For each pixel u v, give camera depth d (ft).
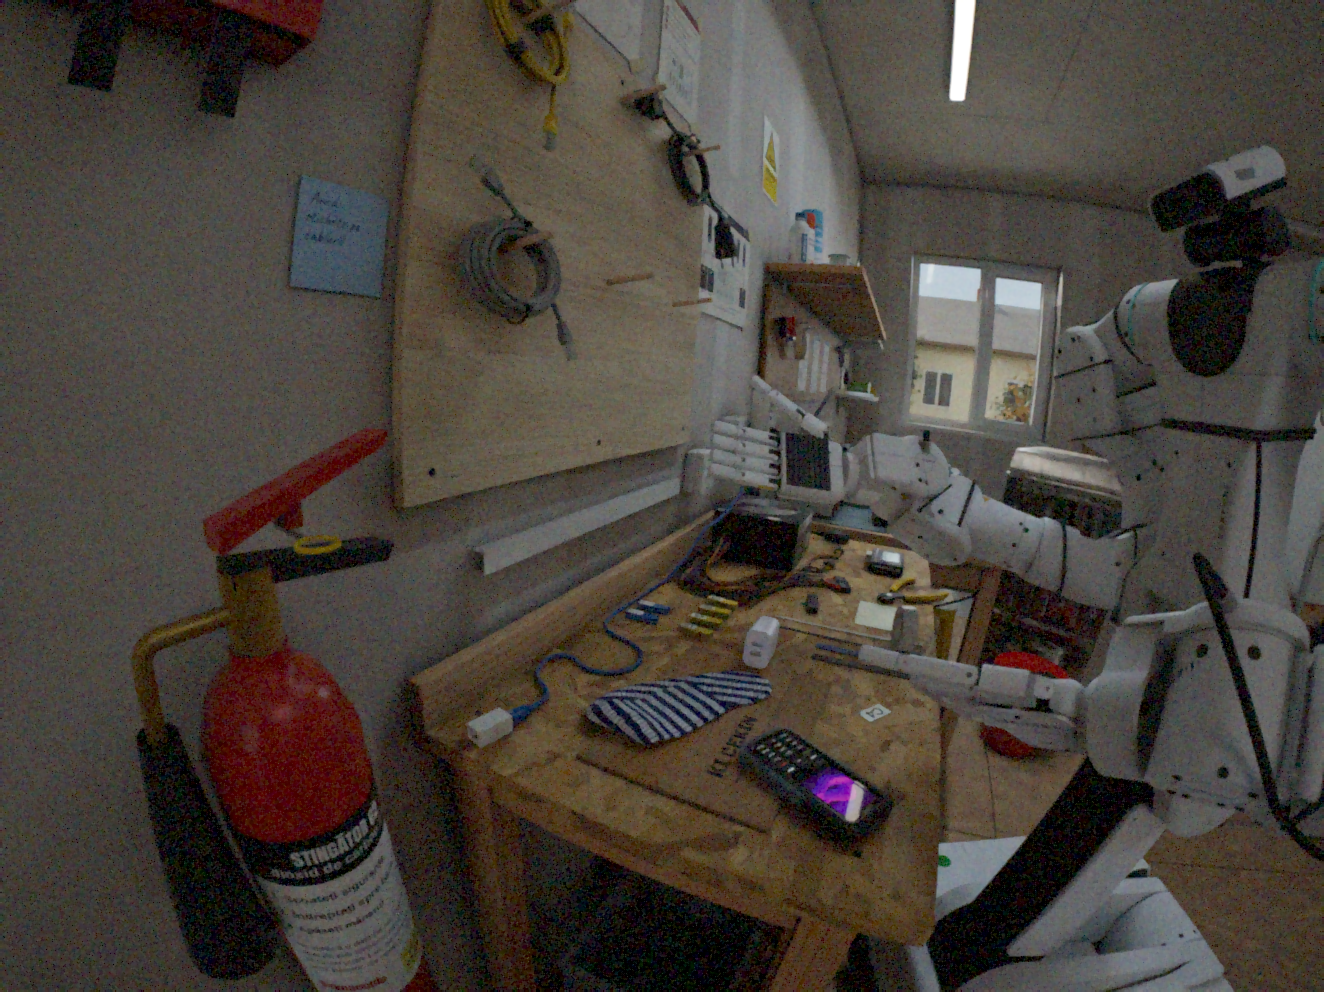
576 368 1.903
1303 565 2.936
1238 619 0.548
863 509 4.579
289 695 0.793
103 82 0.438
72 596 0.639
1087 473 5.265
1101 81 4.349
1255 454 0.964
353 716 0.926
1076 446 9.148
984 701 1.051
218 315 0.836
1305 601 2.895
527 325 1.624
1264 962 1.628
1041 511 5.718
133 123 0.572
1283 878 2.183
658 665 1.909
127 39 0.496
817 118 5.379
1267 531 1.004
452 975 1.722
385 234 1.144
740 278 3.500
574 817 1.190
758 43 3.269
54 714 0.594
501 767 1.311
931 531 2.002
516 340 1.591
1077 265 8.462
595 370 2.017
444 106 1.137
